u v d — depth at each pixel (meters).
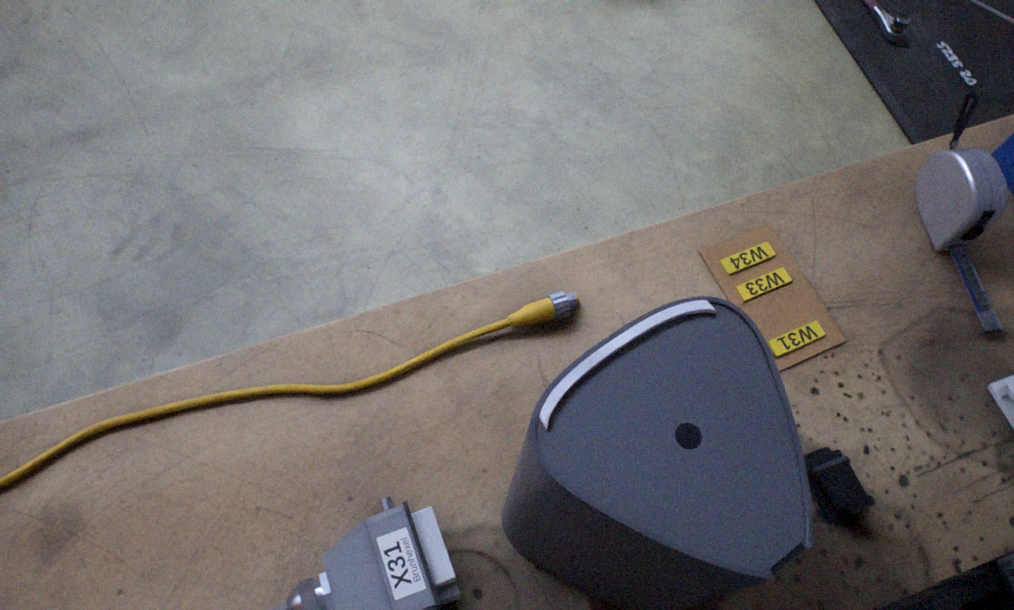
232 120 1.626
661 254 0.577
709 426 0.336
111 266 1.479
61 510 0.480
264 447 0.503
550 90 1.706
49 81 1.637
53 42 1.677
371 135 1.631
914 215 0.604
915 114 1.714
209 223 1.528
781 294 0.568
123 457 0.495
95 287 1.460
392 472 0.502
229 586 0.469
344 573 0.437
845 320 0.564
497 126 1.659
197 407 0.511
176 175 1.566
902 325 0.565
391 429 0.513
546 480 0.331
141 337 1.427
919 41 1.800
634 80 1.731
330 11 1.757
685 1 1.833
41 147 1.573
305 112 1.644
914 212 0.605
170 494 0.488
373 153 1.614
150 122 1.612
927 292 0.577
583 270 0.567
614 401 0.338
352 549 0.442
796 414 0.533
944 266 0.587
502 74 1.715
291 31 1.728
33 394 1.374
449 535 0.488
